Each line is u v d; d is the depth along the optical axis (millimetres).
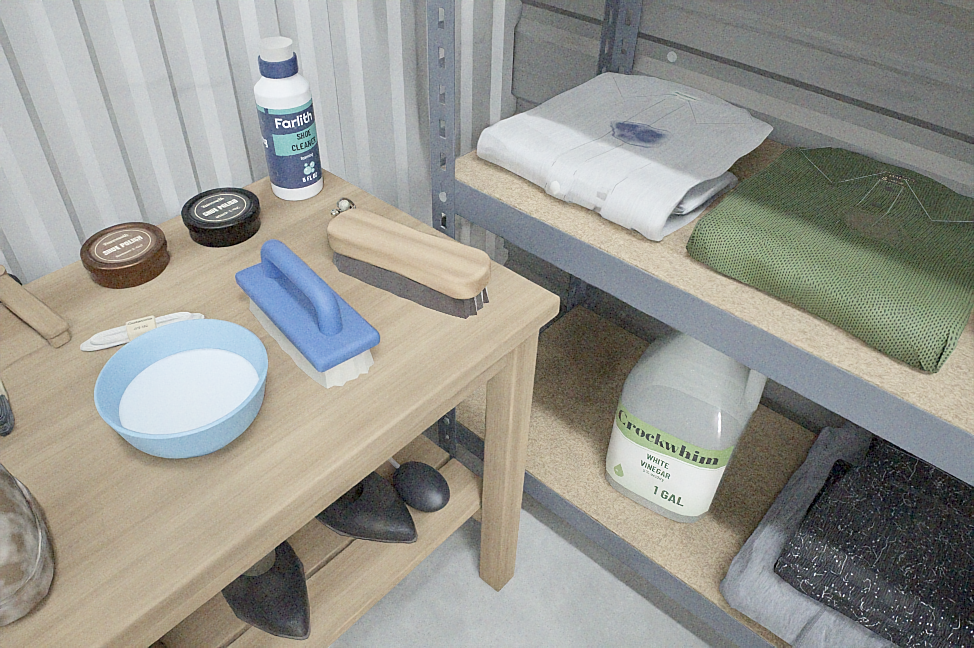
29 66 616
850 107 833
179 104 740
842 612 740
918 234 646
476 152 827
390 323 630
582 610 957
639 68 981
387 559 821
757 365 627
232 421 485
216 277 673
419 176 1065
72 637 412
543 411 1065
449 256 630
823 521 789
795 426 1053
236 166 815
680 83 949
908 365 576
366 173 986
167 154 743
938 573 739
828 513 796
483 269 619
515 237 761
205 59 726
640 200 679
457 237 1234
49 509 477
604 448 1015
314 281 553
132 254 654
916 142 802
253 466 510
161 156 743
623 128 784
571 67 1052
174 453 483
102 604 428
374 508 836
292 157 740
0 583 393
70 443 520
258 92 702
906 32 738
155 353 545
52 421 535
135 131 718
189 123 760
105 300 644
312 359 548
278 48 677
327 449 523
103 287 658
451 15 666
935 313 558
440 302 637
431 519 863
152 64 687
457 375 585
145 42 672
